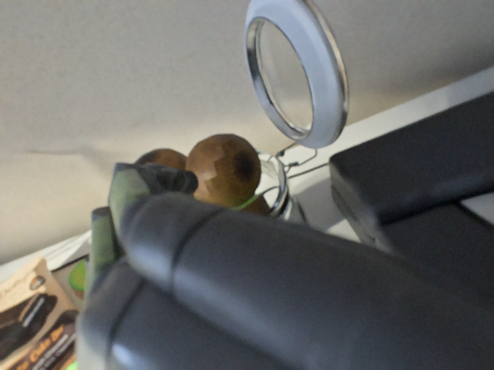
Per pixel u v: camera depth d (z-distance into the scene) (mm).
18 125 290
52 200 353
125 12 245
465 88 316
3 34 246
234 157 178
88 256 117
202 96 303
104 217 101
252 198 198
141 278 57
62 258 351
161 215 55
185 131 325
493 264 149
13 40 248
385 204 179
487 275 147
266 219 52
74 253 350
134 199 67
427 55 321
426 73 335
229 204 188
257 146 356
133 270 60
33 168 322
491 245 155
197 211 55
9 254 397
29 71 262
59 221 376
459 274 149
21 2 235
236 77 296
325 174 297
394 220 183
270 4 144
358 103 343
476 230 161
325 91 138
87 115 294
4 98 273
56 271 338
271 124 340
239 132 339
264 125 339
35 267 316
